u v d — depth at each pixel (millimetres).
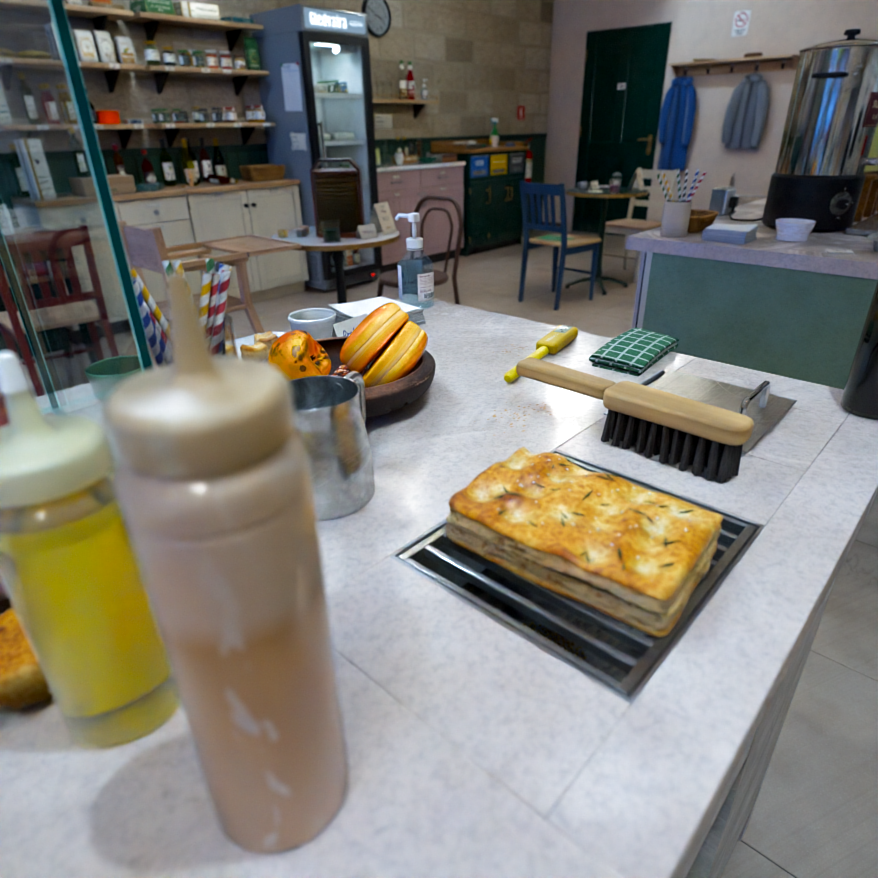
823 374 1682
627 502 508
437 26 5734
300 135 4518
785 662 412
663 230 1888
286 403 224
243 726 257
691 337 1895
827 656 1557
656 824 313
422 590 472
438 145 6031
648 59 6367
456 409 771
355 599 464
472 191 6020
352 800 326
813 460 643
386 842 307
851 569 1854
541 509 496
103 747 356
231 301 2606
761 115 5782
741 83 5823
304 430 521
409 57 5606
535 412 759
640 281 1948
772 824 1188
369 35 5232
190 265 2322
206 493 208
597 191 4599
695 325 1874
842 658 1550
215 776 278
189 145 4320
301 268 4921
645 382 812
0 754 353
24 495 279
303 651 258
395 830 312
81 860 301
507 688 389
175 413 201
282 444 231
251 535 220
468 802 324
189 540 214
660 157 6567
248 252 2473
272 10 4263
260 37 4446
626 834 308
